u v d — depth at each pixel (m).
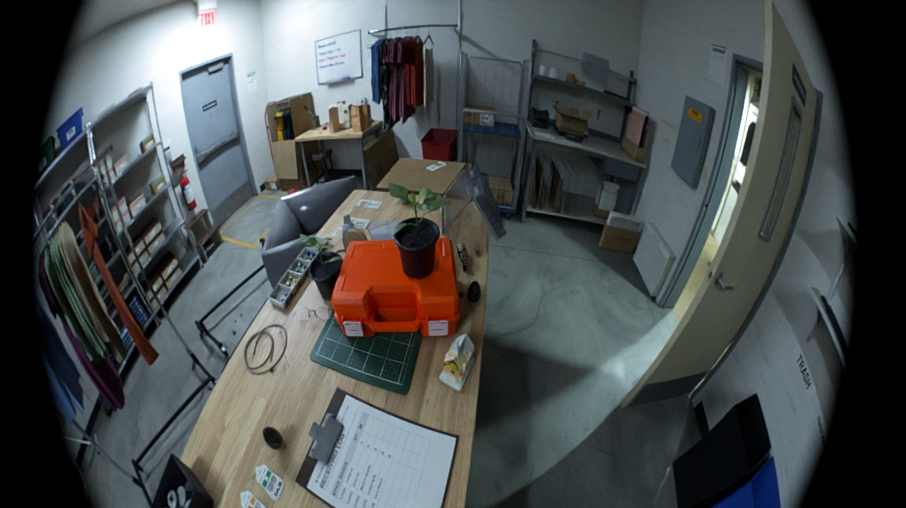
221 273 2.021
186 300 1.648
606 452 1.018
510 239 2.556
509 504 0.916
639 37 1.882
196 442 0.296
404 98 2.434
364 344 0.612
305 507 0.305
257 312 1.726
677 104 1.454
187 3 1.060
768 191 0.332
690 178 1.310
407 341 0.627
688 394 1.090
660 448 0.906
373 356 0.589
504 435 1.203
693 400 1.026
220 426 0.361
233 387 0.451
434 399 0.518
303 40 2.713
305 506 0.307
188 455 0.259
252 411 0.423
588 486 0.902
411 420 0.480
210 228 2.285
